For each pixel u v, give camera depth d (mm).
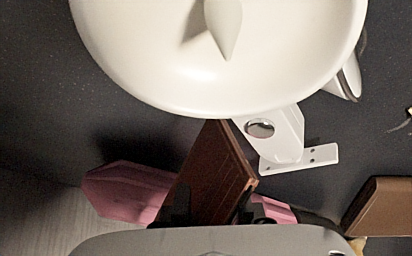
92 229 377
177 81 145
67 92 291
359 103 340
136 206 325
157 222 196
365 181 425
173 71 144
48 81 282
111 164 330
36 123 308
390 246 545
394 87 332
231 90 150
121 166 328
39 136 318
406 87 334
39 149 328
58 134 319
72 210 376
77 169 352
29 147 325
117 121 318
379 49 301
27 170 344
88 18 117
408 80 328
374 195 414
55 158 338
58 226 360
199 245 149
